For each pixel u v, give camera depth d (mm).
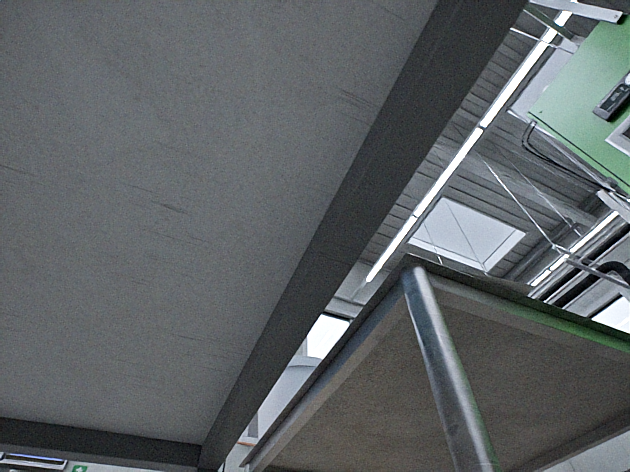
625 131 1367
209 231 447
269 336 519
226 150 380
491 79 5676
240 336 583
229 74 333
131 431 781
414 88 301
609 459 5787
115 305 527
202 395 695
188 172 395
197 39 315
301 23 310
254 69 331
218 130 367
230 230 447
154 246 459
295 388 1182
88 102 345
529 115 1868
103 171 391
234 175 399
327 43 320
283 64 330
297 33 314
